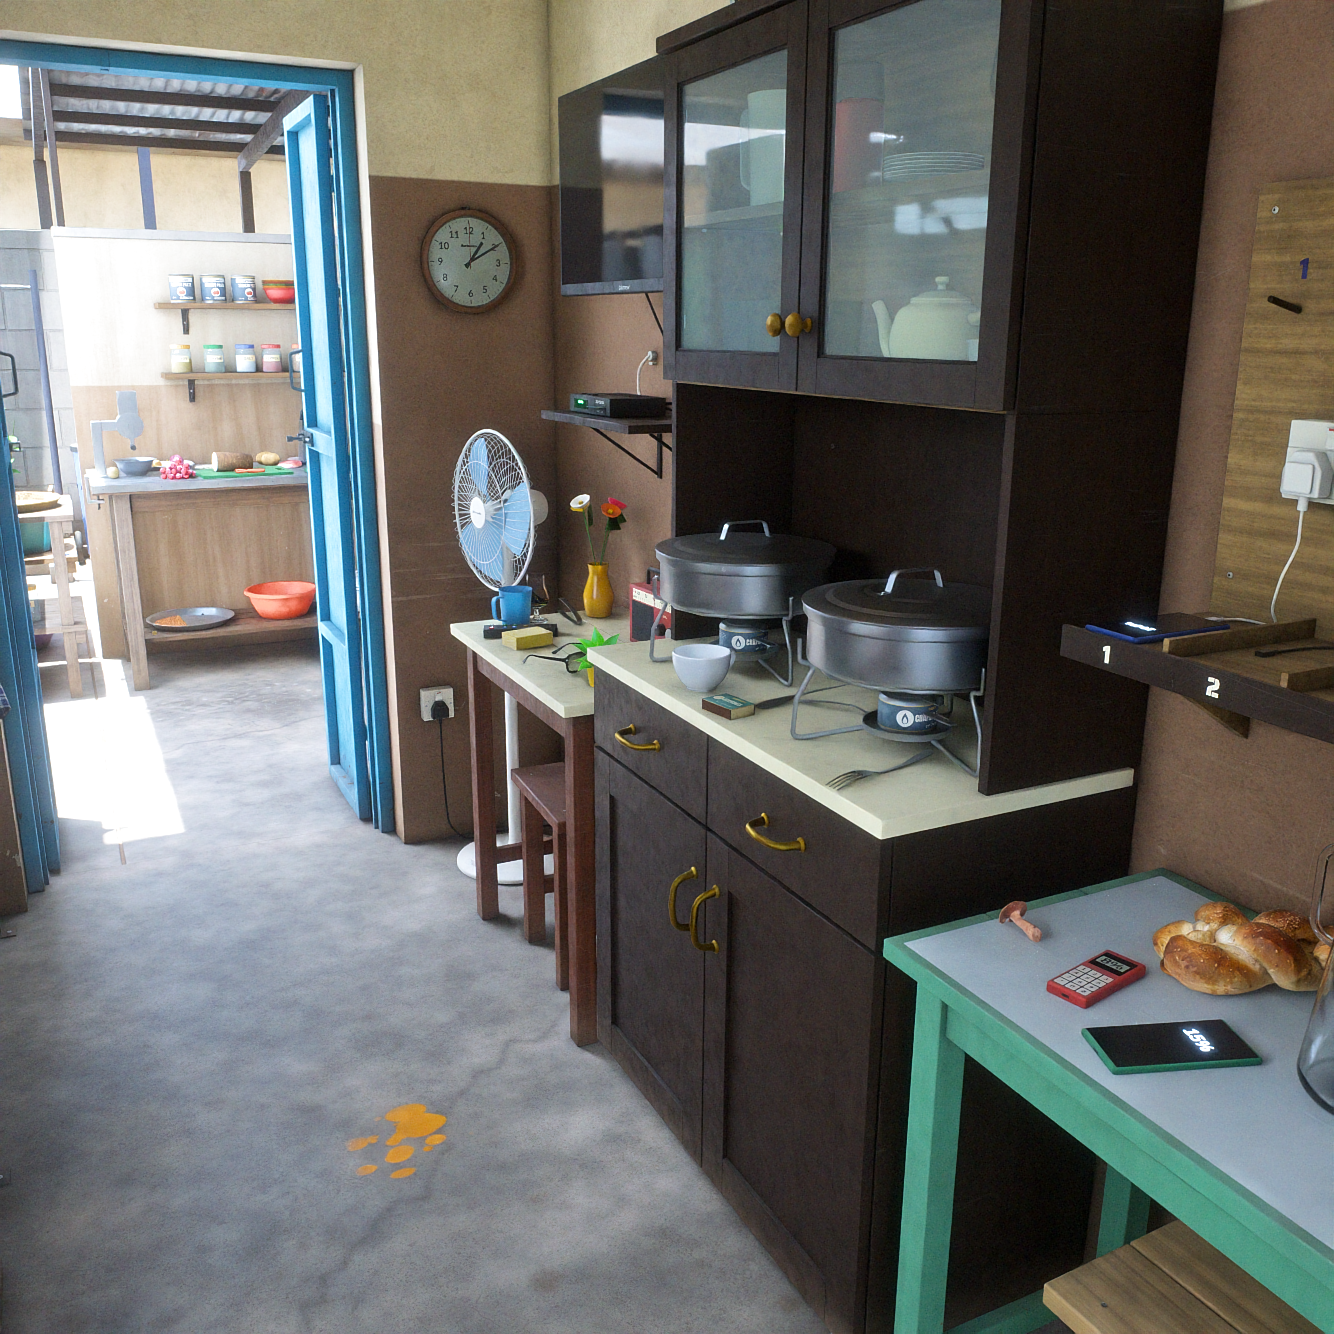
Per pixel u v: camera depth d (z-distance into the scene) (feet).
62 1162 7.240
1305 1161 3.505
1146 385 4.976
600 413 8.566
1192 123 4.760
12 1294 6.246
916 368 5.114
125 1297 6.237
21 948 9.719
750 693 6.534
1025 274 4.582
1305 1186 3.402
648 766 6.891
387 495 10.866
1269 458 4.694
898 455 6.729
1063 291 4.671
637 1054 7.542
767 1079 6.088
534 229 10.888
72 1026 8.647
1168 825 5.406
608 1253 6.569
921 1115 4.851
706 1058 6.638
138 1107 7.759
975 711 5.281
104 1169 7.185
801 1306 6.220
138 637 16.394
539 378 11.235
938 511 6.477
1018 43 4.391
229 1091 7.932
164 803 12.684
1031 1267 6.024
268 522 18.693
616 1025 7.854
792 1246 5.994
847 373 5.556
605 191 8.559
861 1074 5.252
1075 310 4.719
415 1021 8.751
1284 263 4.543
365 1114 7.714
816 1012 5.585
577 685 8.111
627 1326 6.087
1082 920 4.935
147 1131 7.529
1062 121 4.483
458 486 11.136
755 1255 6.562
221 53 9.591
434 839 11.851
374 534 11.259
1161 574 5.275
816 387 5.791
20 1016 8.764
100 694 16.384
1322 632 4.576
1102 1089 3.836
